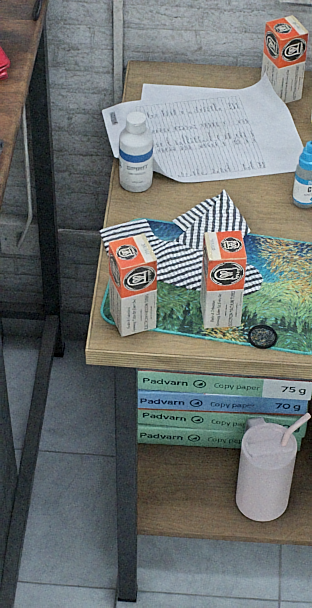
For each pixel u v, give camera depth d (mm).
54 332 2637
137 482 2322
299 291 1867
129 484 2094
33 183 2474
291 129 2104
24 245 2560
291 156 2060
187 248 1908
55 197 2458
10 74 1907
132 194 2000
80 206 2510
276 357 1789
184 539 2476
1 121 1836
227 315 1801
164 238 1934
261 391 2242
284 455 2167
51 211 2448
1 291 2712
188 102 2145
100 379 2731
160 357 1793
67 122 2354
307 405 2309
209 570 2431
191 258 1897
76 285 2680
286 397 2247
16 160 2433
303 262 1905
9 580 2260
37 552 2453
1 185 1753
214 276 1739
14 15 2005
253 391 2244
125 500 2130
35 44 1962
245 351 1796
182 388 2251
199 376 2222
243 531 2256
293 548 2464
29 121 2359
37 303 2731
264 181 2022
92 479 2565
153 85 2175
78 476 2569
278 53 2065
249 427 2230
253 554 2455
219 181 2021
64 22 2187
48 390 2710
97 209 2513
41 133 2304
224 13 2148
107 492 2545
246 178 2026
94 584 2409
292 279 1882
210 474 2335
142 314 1787
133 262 1712
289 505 2292
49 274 2579
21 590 2398
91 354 1800
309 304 1851
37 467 2582
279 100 2125
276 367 1789
